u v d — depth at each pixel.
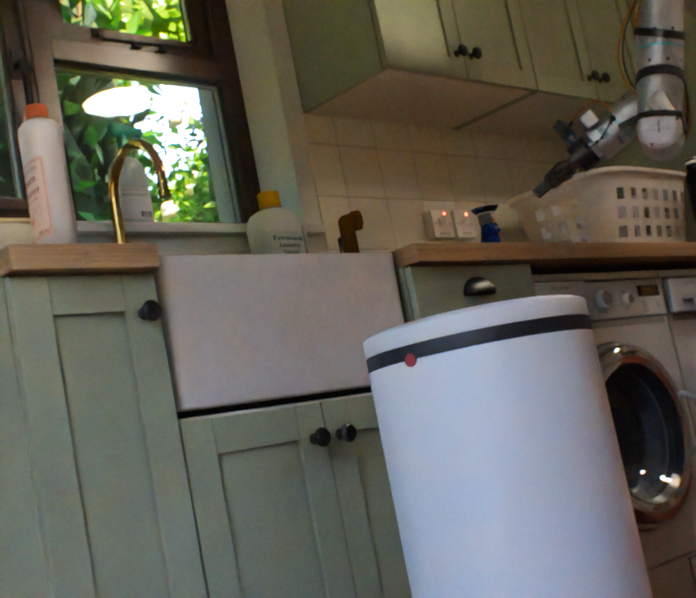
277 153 2.864
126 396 1.630
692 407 2.800
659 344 2.763
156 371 1.668
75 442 1.555
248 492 1.741
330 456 1.870
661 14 2.384
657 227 3.431
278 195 2.587
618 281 2.695
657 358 2.741
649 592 1.508
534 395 1.453
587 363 1.518
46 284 1.575
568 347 1.495
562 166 2.541
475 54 2.870
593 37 3.373
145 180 2.504
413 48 2.752
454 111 3.133
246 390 1.801
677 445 2.655
